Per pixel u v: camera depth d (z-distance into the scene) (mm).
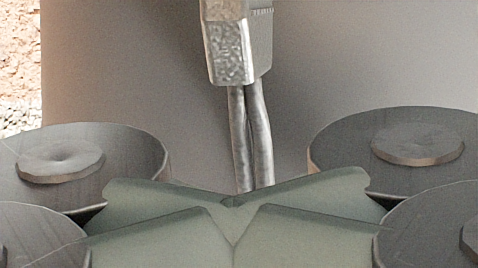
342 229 59
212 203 64
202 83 138
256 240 60
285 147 136
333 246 58
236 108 118
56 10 156
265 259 59
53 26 158
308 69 135
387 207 64
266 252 60
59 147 74
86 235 61
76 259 58
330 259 58
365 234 59
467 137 71
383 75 136
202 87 138
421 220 59
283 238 60
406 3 136
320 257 58
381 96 136
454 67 140
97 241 60
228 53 105
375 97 136
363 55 135
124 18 142
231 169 138
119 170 70
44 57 164
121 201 66
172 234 61
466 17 141
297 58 135
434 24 138
